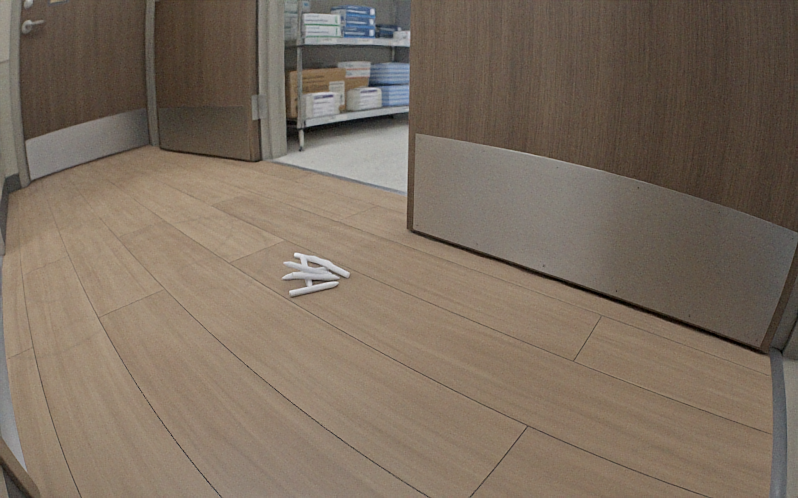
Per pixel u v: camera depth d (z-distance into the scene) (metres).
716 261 0.671
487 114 0.919
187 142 2.174
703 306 0.711
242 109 1.841
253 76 1.773
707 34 0.548
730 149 0.595
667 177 0.701
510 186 0.939
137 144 2.484
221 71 1.840
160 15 1.986
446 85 0.960
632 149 0.733
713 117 0.600
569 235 0.881
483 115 0.926
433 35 0.933
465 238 1.064
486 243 1.029
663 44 0.617
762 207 0.577
